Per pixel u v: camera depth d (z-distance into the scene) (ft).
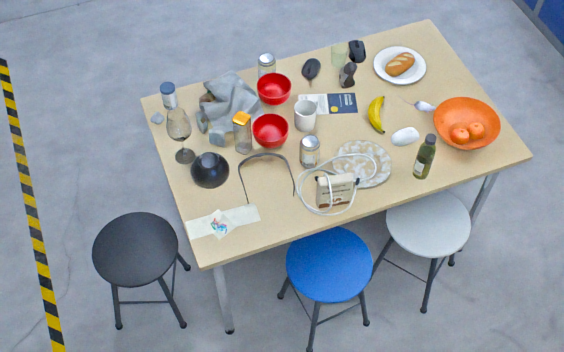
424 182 7.136
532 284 9.102
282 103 7.686
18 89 11.250
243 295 9.029
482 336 8.674
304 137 7.011
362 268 7.645
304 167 7.260
